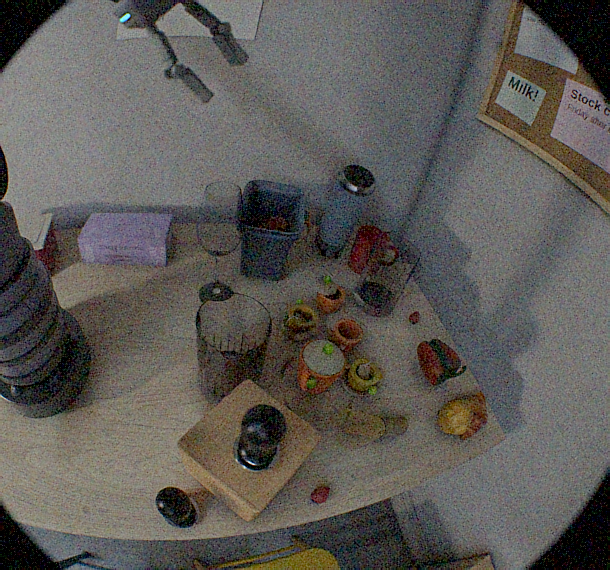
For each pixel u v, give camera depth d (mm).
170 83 558
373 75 650
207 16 176
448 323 845
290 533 895
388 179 881
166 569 692
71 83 468
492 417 533
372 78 655
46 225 544
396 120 751
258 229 589
